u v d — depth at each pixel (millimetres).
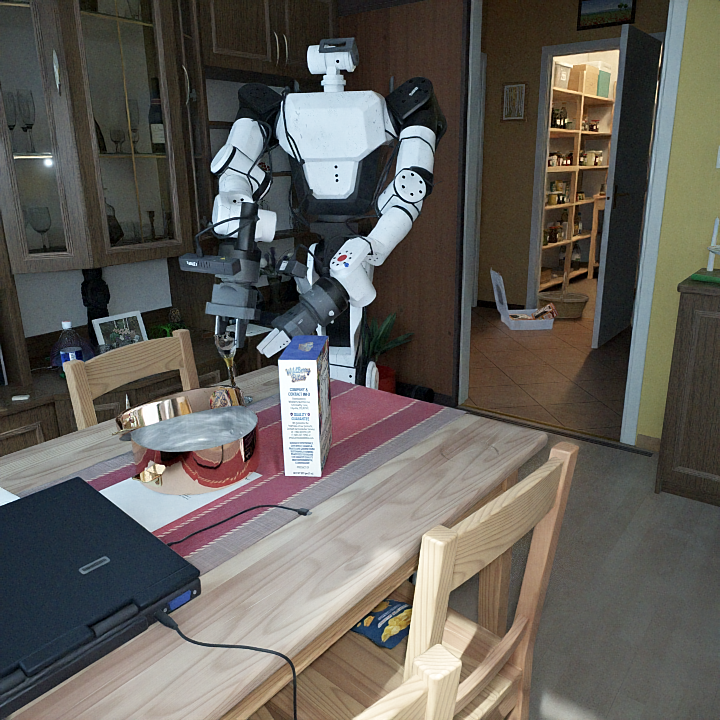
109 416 2244
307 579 785
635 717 1480
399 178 1460
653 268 2649
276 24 2849
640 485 2530
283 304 3471
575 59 6594
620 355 4205
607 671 1614
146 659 661
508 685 999
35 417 2114
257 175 1510
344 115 1560
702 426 2287
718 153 2413
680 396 2307
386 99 1599
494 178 5317
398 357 3485
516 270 5398
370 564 812
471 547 739
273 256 3391
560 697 1538
